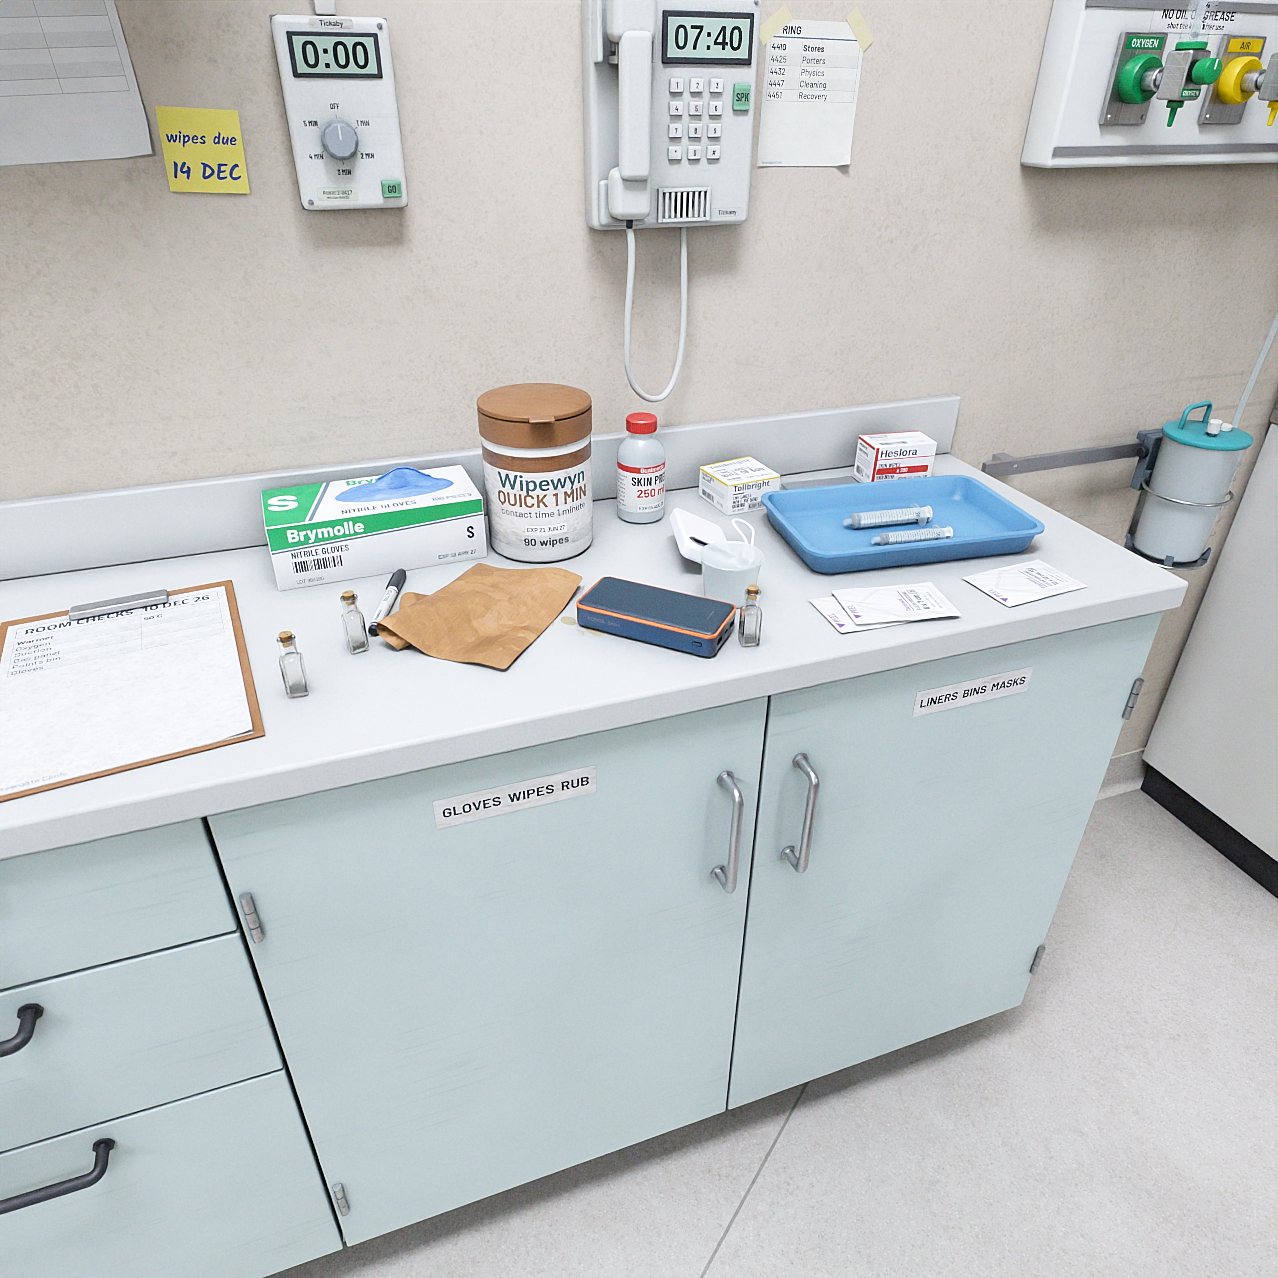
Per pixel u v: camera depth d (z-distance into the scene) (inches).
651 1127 49.66
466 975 38.35
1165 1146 54.45
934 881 47.09
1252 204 54.79
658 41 37.95
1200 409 61.99
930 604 38.56
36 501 39.39
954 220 48.50
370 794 31.92
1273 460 64.60
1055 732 44.18
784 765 38.62
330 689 33.44
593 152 39.33
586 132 39.49
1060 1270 48.70
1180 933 68.19
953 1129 55.25
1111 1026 61.39
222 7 33.80
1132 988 63.99
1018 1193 52.08
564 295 43.41
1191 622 73.86
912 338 51.28
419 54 36.63
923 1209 51.30
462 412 44.55
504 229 41.02
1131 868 73.84
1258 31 46.46
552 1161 47.93
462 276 41.41
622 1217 50.84
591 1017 42.82
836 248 46.99
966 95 45.29
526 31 37.50
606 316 44.62
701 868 40.13
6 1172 34.95
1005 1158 53.78
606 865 37.92
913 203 47.21
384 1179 43.60
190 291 38.02
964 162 47.04
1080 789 47.49
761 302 47.06
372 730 31.34
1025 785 45.56
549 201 41.08
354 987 36.42
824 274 47.48
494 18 36.89
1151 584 40.95
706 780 37.43
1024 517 44.07
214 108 35.22
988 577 41.17
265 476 42.13
